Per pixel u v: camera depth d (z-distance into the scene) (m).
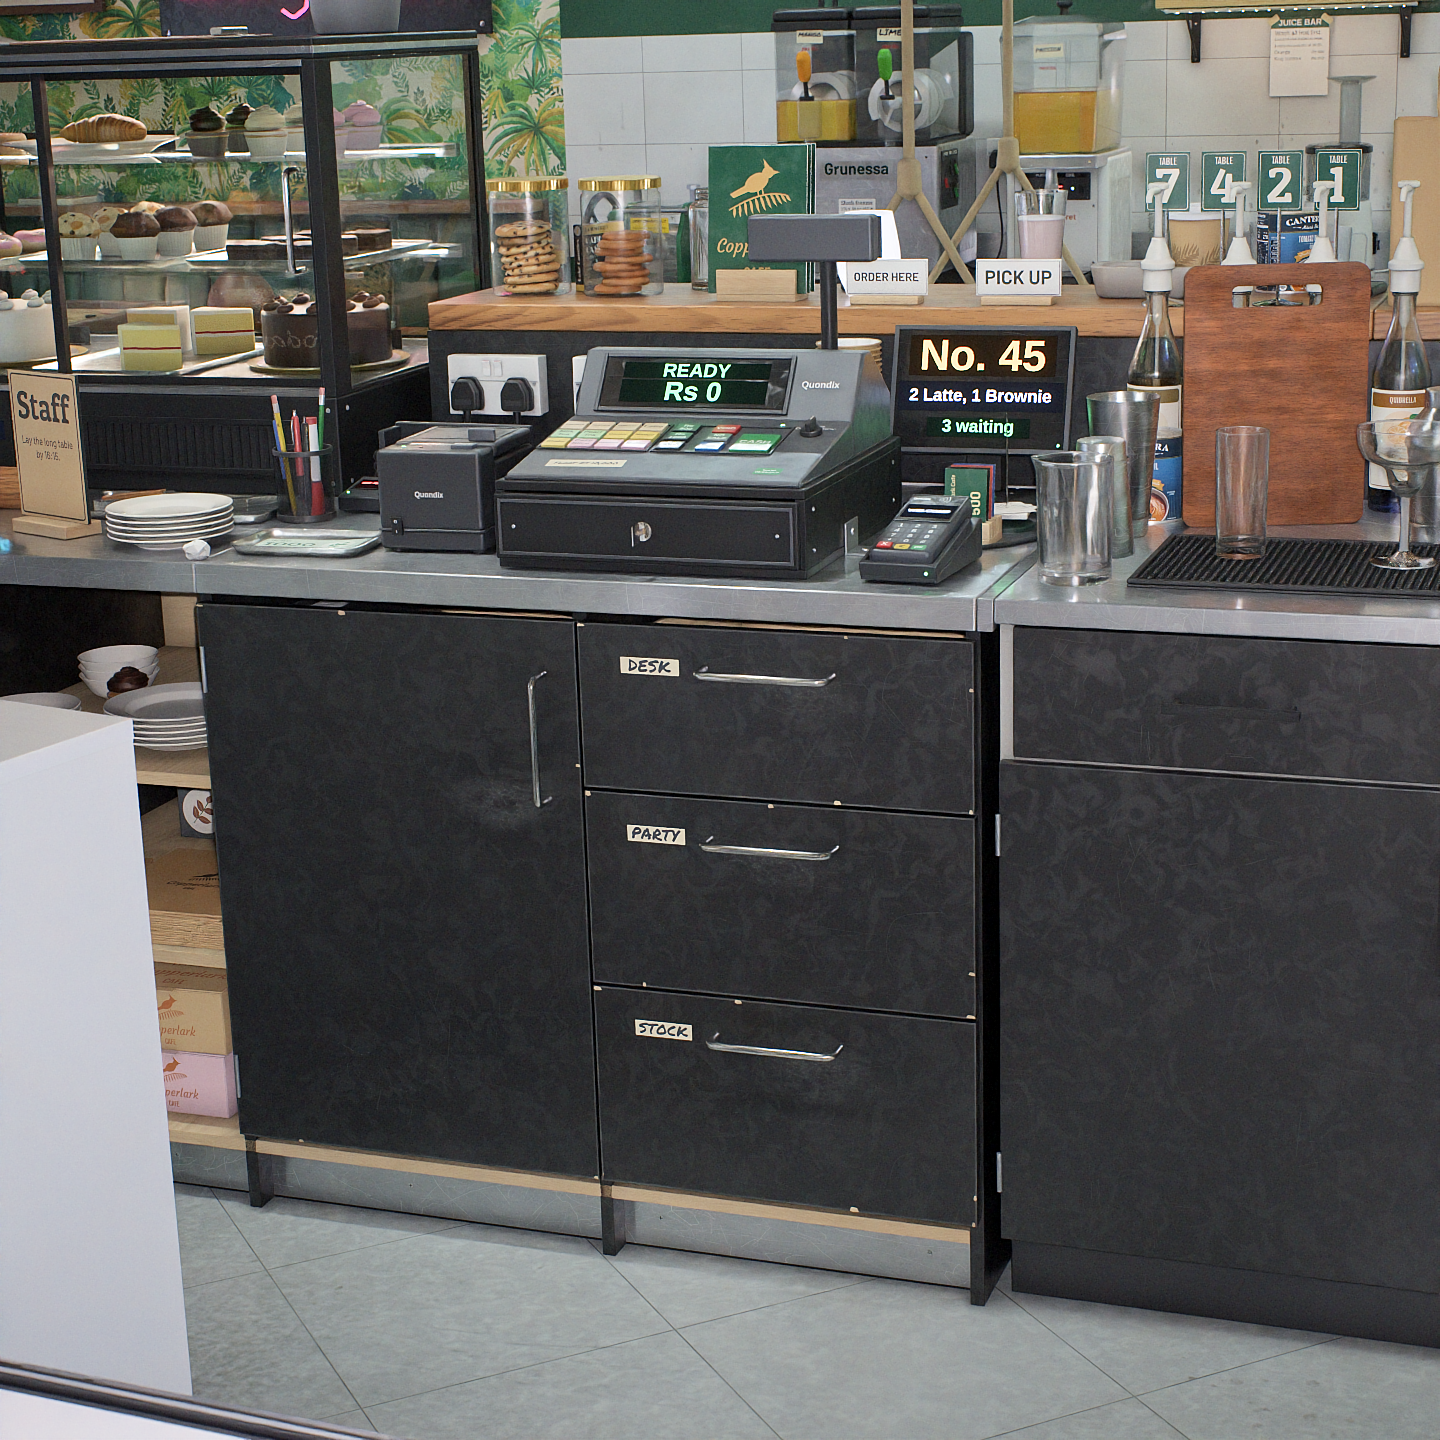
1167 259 3.472
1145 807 3.018
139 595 4.135
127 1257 2.737
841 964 3.200
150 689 3.710
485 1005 3.386
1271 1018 3.031
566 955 3.327
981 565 3.195
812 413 3.338
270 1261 3.453
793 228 3.400
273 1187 3.639
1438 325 3.458
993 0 7.180
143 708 3.657
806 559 3.139
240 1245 3.502
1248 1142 3.079
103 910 2.651
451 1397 3.097
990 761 3.134
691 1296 3.323
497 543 3.252
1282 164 3.513
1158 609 2.952
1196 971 3.047
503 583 3.221
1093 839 3.049
